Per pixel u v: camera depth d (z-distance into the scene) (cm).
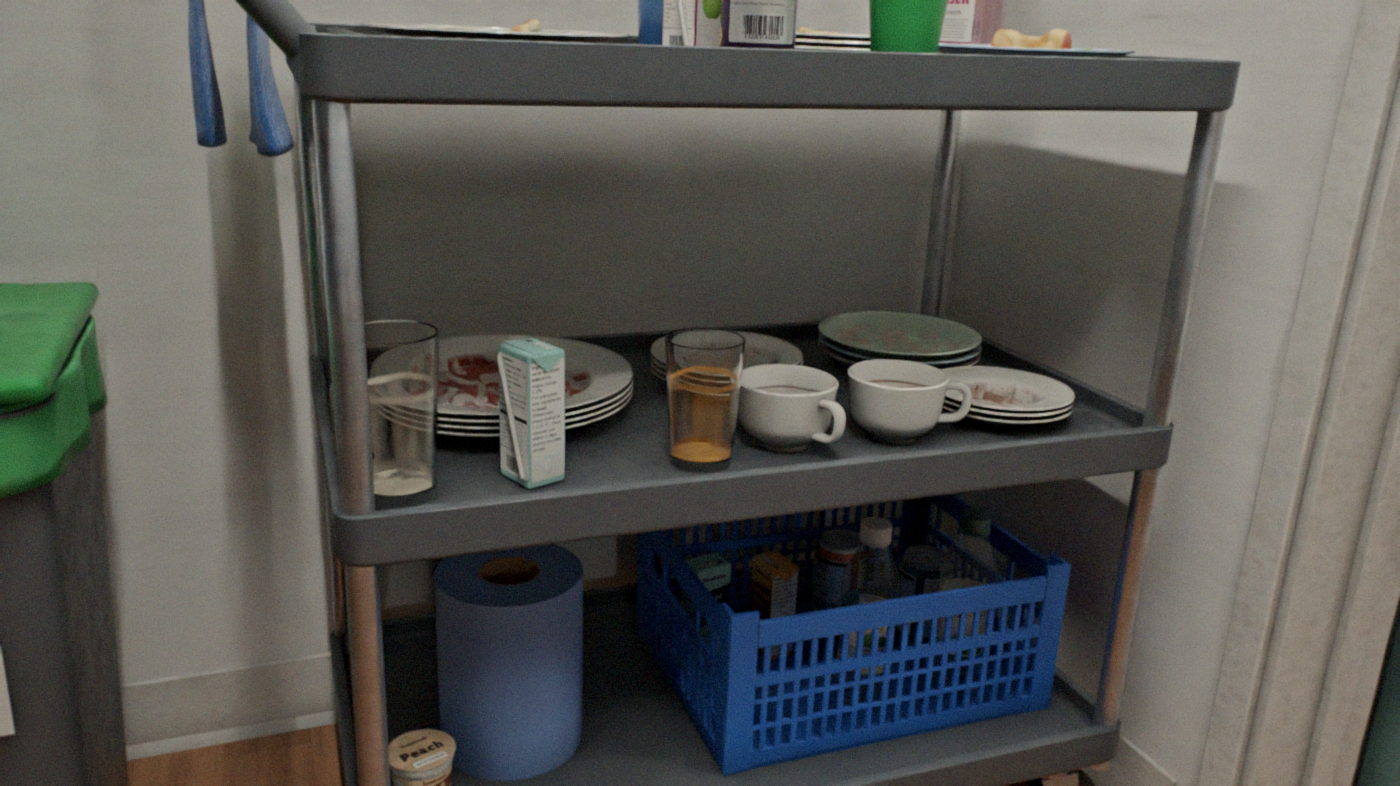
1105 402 119.6
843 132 147.0
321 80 74.2
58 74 114.5
